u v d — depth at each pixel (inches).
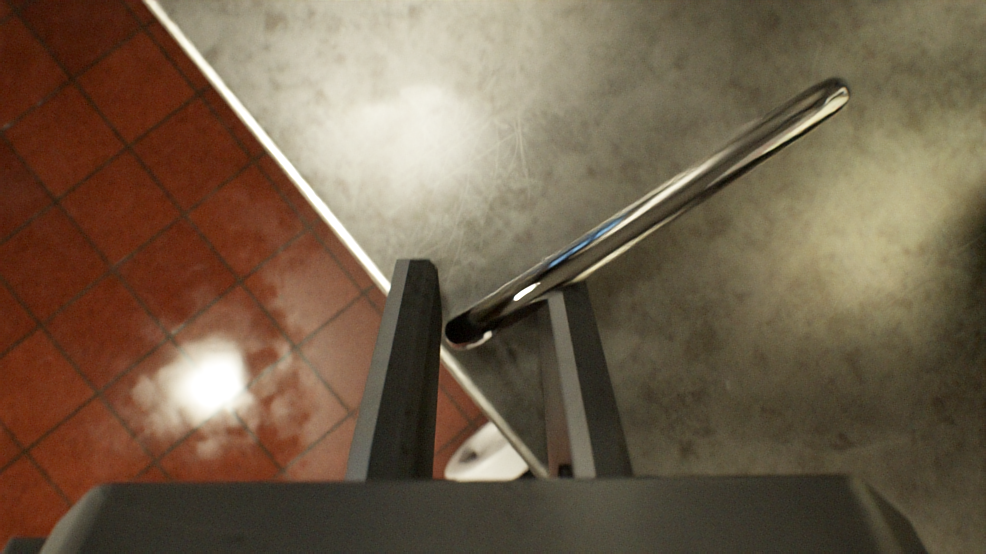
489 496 2.42
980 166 5.91
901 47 5.87
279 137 5.27
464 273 5.39
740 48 5.71
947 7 5.94
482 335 4.23
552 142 5.50
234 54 5.26
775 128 4.38
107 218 37.24
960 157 5.89
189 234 37.68
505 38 5.50
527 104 5.49
